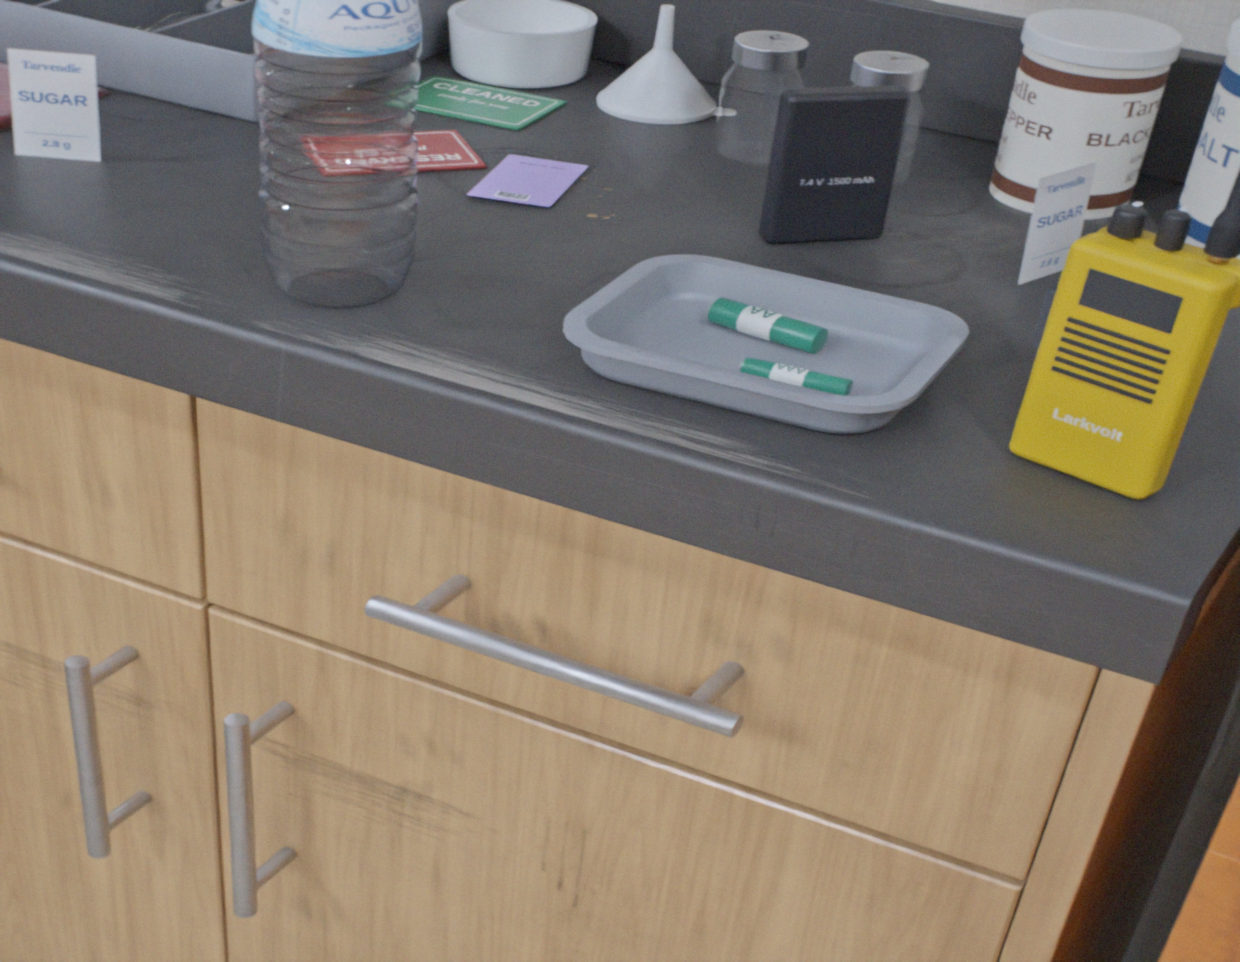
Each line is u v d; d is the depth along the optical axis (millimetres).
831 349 836
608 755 899
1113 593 696
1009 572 711
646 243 929
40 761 1122
